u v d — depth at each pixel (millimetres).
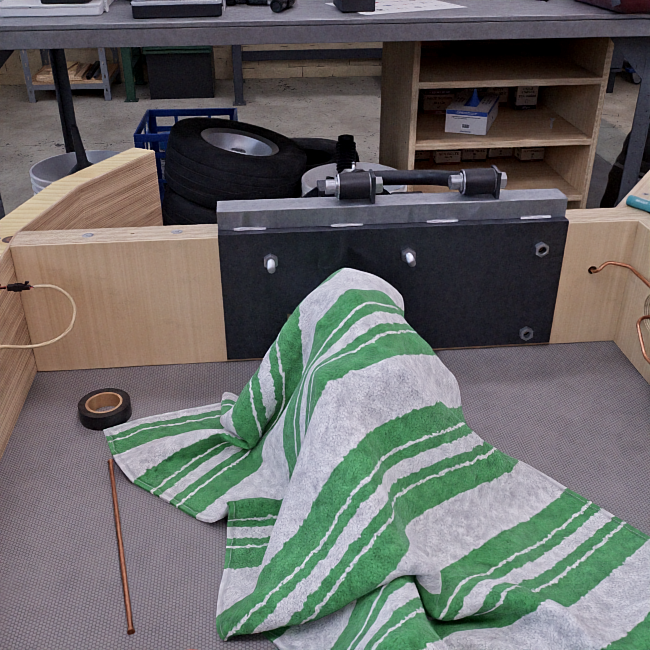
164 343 1030
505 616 667
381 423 706
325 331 770
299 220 973
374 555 632
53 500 819
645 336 1004
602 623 671
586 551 749
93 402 953
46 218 1046
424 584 656
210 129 2278
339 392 698
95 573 733
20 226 994
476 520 754
